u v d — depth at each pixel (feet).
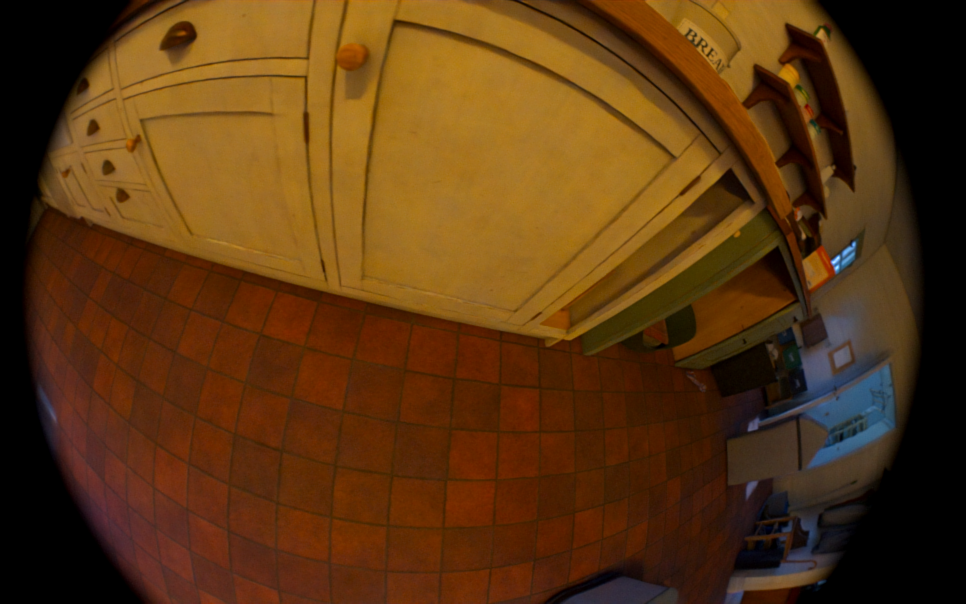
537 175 1.194
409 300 2.300
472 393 2.666
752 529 2.764
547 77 0.773
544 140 1.025
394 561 1.544
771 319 2.399
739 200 1.142
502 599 1.538
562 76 0.743
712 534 2.492
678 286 2.196
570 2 0.478
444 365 2.710
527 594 1.617
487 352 2.958
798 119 0.932
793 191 2.102
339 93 0.807
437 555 1.698
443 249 1.727
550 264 1.793
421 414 2.383
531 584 1.701
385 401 2.321
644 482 2.751
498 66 0.756
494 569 1.741
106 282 1.142
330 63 0.682
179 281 1.849
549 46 0.645
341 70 0.718
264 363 2.009
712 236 1.321
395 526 1.747
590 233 1.499
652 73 0.634
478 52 0.710
